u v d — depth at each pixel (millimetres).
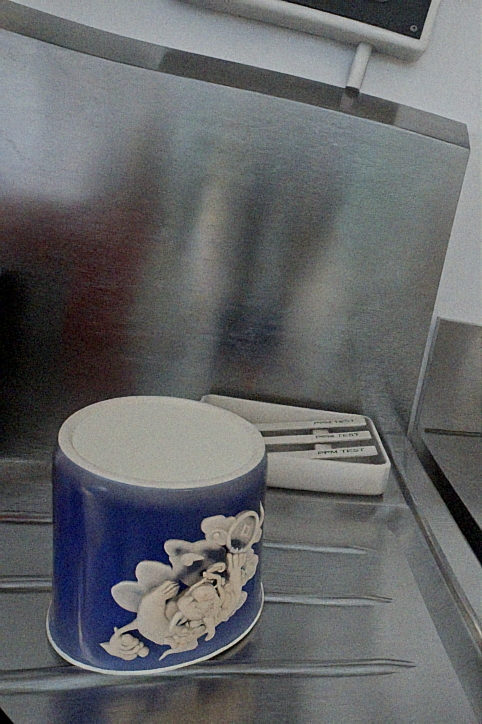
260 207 305
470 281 415
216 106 279
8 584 131
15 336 253
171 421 157
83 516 108
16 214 241
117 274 274
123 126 257
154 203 276
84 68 241
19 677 105
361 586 198
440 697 143
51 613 122
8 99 229
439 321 400
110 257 270
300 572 195
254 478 144
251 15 294
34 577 136
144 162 268
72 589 112
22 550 147
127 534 110
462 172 353
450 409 416
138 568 112
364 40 322
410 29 318
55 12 255
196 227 290
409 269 353
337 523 246
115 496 108
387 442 352
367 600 187
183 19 287
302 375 337
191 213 287
